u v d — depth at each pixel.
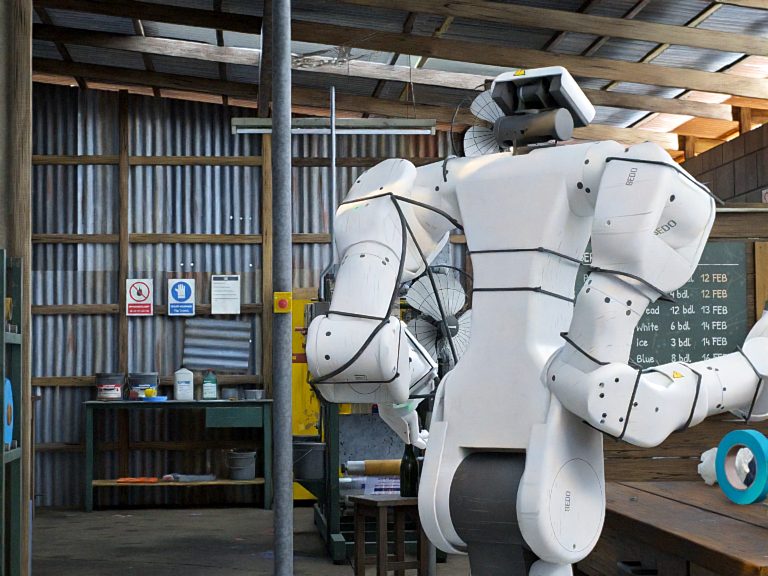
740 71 9.591
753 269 7.093
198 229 12.513
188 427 12.413
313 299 9.838
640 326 7.022
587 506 2.193
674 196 2.092
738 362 2.231
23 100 6.692
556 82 2.282
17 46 6.699
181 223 12.513
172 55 10.175
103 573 8.211
